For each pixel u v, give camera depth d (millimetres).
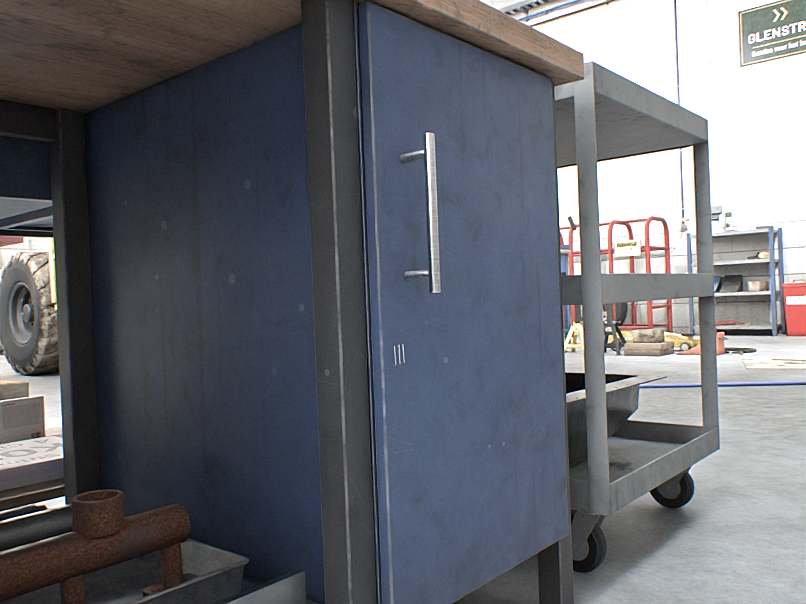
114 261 1103
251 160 879
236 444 917
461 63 873
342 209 736
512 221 954
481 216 898
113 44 861
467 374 866
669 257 7480
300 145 821
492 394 907
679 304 7511
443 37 847
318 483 819
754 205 7011
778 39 6824
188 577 820
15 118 1076
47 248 9551
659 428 1671
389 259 763
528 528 965
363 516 748
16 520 905
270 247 861
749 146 7023
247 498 905
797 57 6729
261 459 885
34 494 1162
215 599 758
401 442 770
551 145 1041
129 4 749
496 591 1186
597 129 1419
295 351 837
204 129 940
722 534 1415
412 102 799
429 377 810
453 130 857
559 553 1067
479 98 901
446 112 847
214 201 931
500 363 923
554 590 1074
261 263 873
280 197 846
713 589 1161
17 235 1749
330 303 737
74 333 1125
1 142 1154
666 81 7525
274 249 856
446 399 833
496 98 931
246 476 905
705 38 7259
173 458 1013
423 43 817
